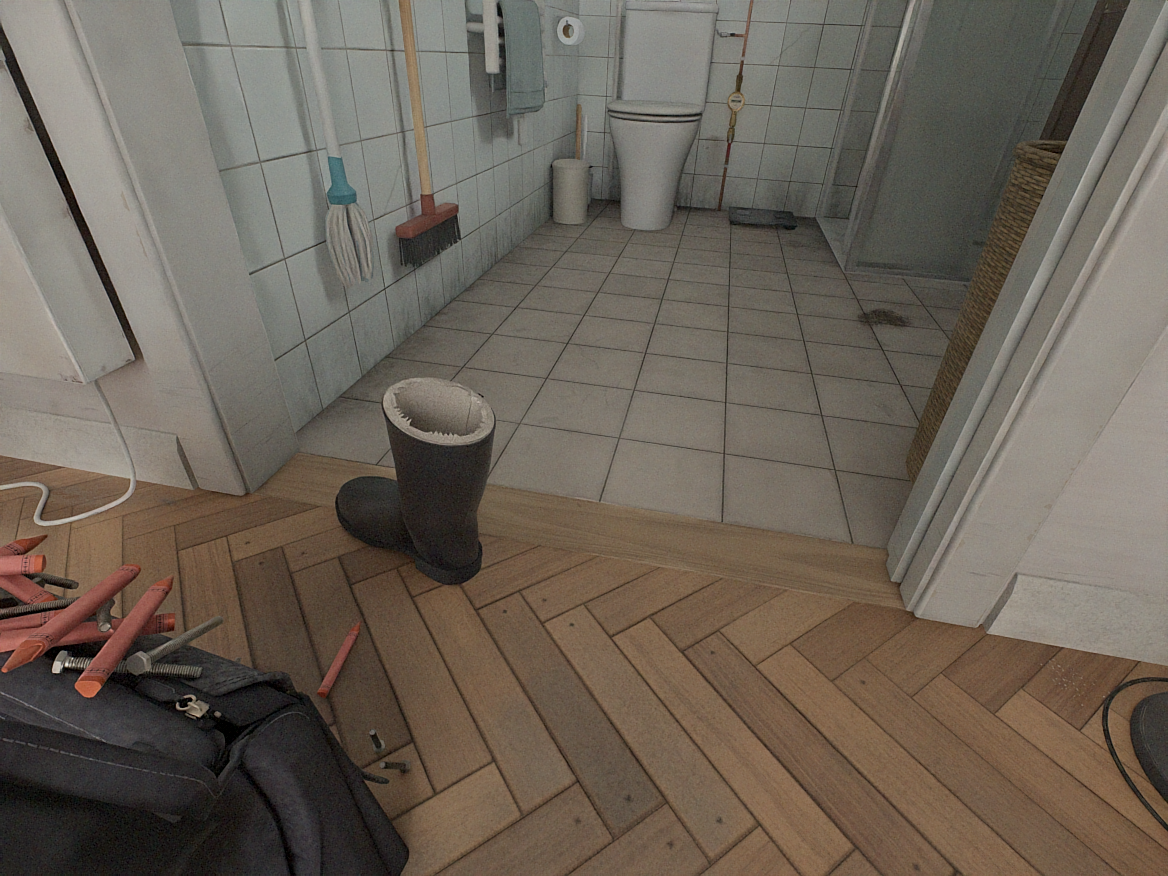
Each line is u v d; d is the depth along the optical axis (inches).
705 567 33.27
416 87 48.72
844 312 68.47
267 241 37.31
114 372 33.88
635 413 47.21
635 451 42.68
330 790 15.13
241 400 34.93
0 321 27.87
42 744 7.48
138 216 27.31
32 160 25.38
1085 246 20.86
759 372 54.34
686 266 81.13
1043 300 22.92
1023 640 30.01
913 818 22.67
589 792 23.00
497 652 28.17
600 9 99.61
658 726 25.38
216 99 32.05
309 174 40.22
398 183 51.62
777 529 36.16
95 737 11.52
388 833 18.69
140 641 14.22
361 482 34.69
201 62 30.82
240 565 32.15
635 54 96.10
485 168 70.29
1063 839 22.26
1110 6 58.61
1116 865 21.60
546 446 42.76
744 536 35.57
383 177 49.16
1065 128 63.75
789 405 49.33
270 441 37.94
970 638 29.99
